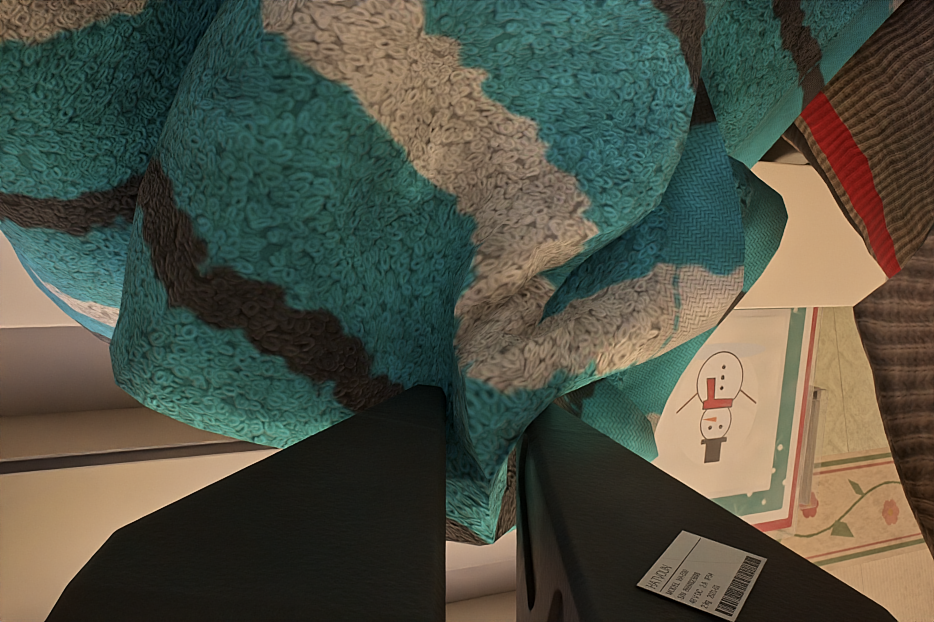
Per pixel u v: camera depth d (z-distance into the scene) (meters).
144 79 0.107
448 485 0.105
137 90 0.107
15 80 0.095
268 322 0.096
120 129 0.108
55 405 0.299
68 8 0.094
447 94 0.098
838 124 0.202
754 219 0.144
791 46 0.164
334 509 0.071
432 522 0.071
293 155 0.092
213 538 0.063
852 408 0.750
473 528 0.107
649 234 0.111
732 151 0.172
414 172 0.103
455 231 0.107
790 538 0.698
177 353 0.097
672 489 0.086
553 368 0.100
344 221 0.098
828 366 0.742
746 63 0.158
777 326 0.362
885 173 0.194
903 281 0.095
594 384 0.130
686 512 0.080
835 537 0.722
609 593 0.063
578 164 0.102
